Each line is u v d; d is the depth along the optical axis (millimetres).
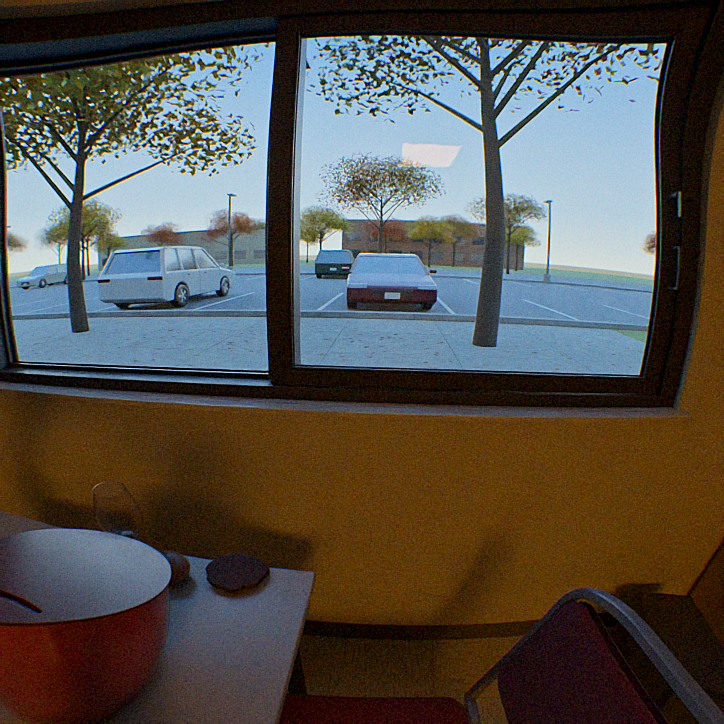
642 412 864
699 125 669
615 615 402
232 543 1098
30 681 305
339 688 969
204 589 657
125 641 349
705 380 835
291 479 1004
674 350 846
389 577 1095
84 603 339
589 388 907
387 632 1193
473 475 961
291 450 977
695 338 806
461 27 662
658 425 883
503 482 962
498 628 1160
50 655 303
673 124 684
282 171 813
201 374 1029
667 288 811
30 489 1134
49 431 1038
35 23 708
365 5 653
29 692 310
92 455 1046
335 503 1017
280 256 873
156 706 402
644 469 924
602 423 894
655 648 332
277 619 596
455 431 928
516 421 866
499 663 596
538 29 649
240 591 662
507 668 555
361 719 566
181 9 678
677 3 610
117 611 339
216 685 440
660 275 807
